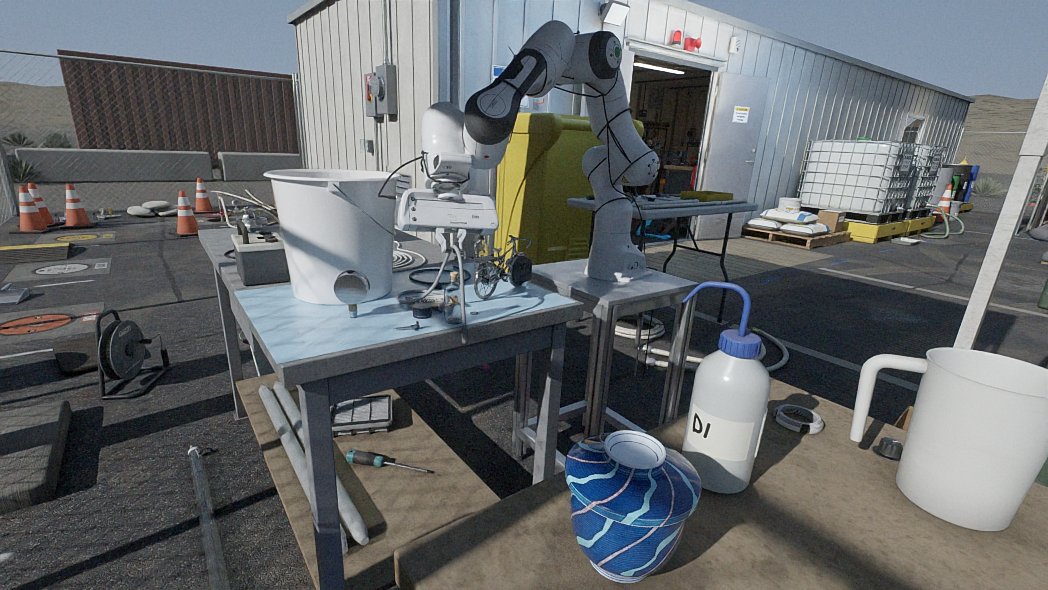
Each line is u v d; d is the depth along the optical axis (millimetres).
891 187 6713
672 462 400
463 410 2100
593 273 1488
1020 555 457
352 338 871
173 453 1737
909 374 2660
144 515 1456
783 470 564
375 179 972
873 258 5715
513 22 4004
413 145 4250
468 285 1221
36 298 3181
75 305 3091
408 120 4279
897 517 499
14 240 4668
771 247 6096
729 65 5814
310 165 6968
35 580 1234
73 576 1250
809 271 4923
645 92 10540
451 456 1517
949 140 11513
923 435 503
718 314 3494
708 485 519
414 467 1442
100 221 5757
